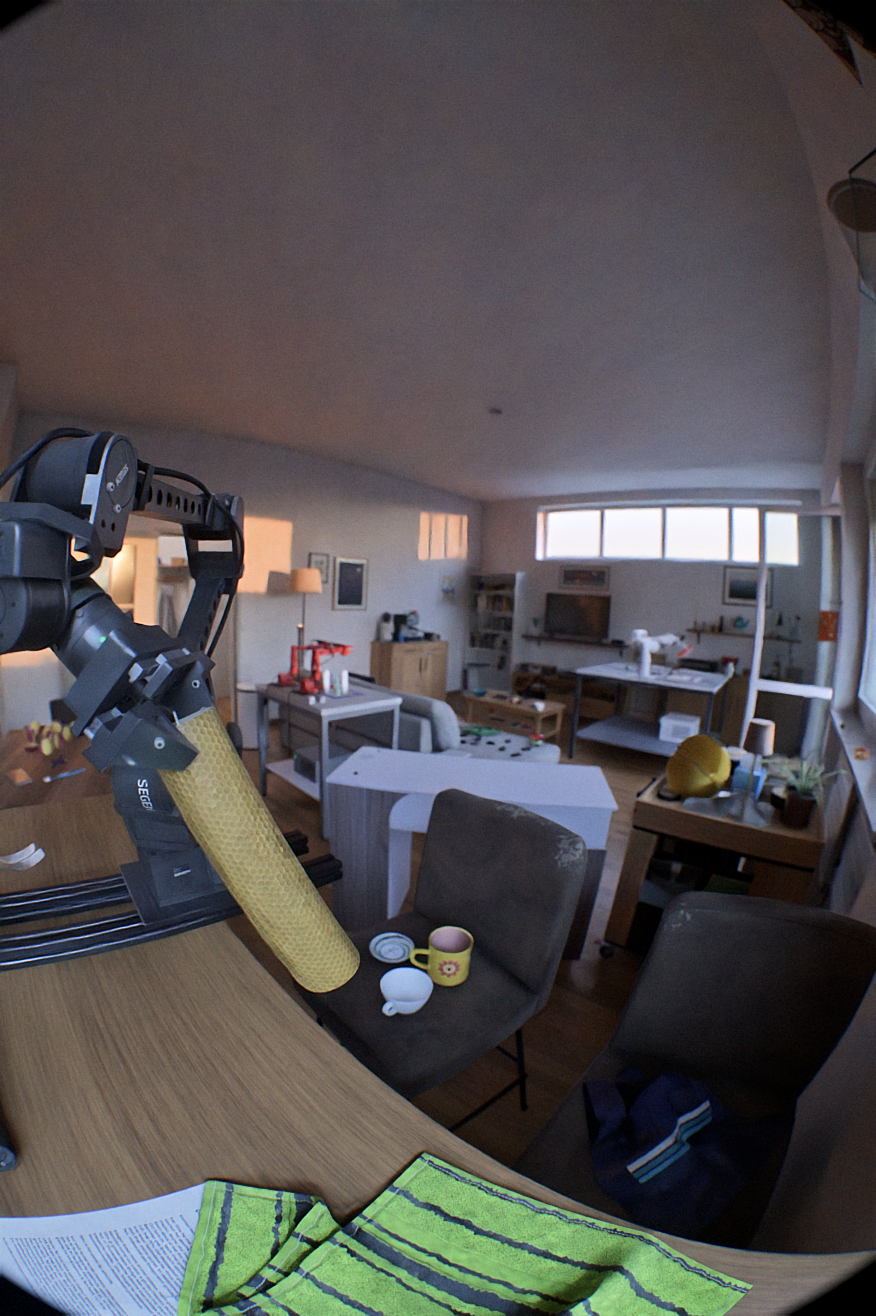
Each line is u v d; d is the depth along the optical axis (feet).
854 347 3.366
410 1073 1.854
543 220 4.267
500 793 5.339
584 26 1.030
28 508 0.649
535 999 2.497
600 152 2.821
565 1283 0.227
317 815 9.731
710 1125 1.181
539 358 8.370
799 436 9.136
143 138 2.153
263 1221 0.388
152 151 2.420
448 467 17.477
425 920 3.318
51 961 1.015
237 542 2.107
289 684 9.574
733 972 1.678
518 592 21.483
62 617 0.747
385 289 6.232
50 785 4.233
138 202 3.238
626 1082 1.595
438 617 22.181
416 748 9.887
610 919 5.237
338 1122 0.740
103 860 1.743
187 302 5.972
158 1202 0.351
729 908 1.816
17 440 8.791
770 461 11.506
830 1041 1.150
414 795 5.401
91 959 1.117
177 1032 0.936
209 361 8.355
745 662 15.367
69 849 1.747
